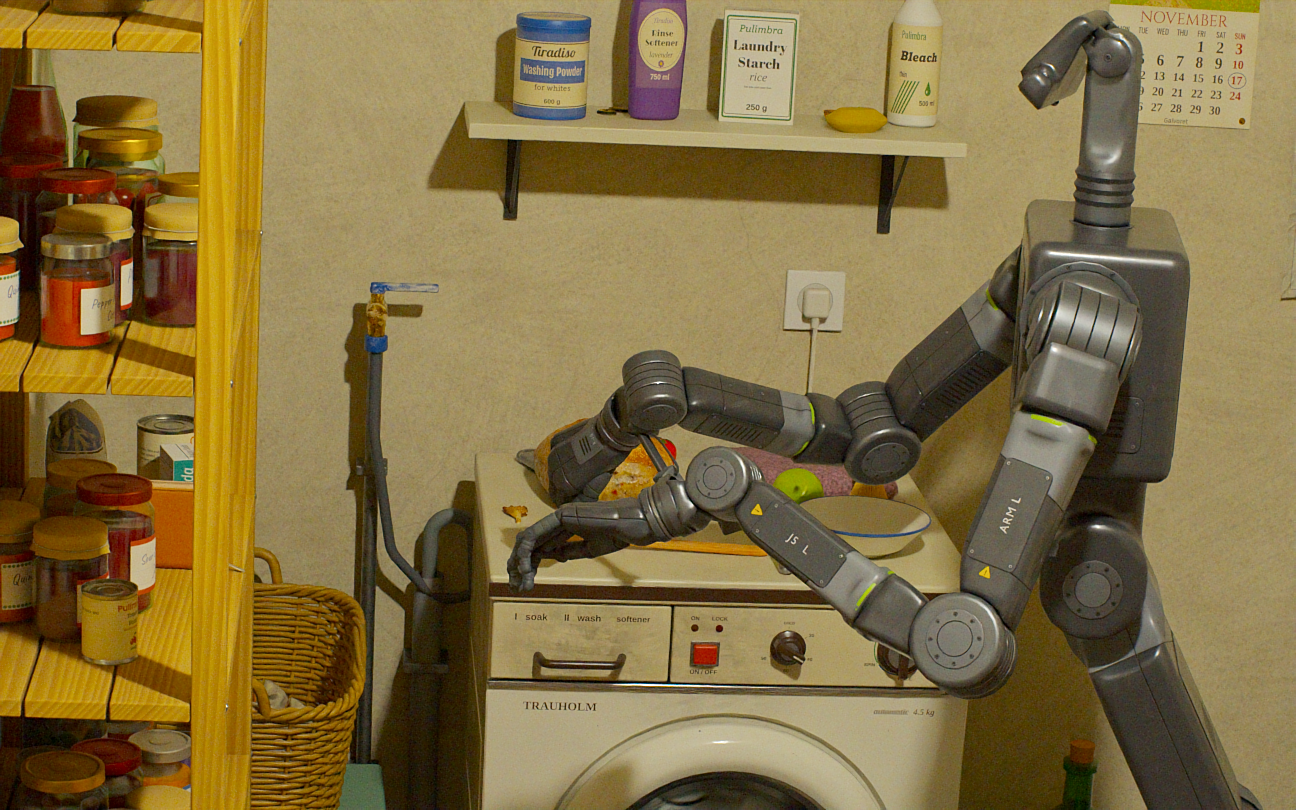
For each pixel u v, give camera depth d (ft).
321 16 12.956
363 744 13.675
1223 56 13.327
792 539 9.607
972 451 13.716
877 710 11.784
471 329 13.371
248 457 11.054
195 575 8.750
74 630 9.308
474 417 13.476
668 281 13.391
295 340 13.316
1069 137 13.375
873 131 12.814
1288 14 13.312
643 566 11.688
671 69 12.752
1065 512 10.172
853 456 11.274
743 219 13.347
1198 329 13.658
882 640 9.440
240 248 10.477
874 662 11.712
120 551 9.542
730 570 11.697
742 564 11.783
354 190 13.166
